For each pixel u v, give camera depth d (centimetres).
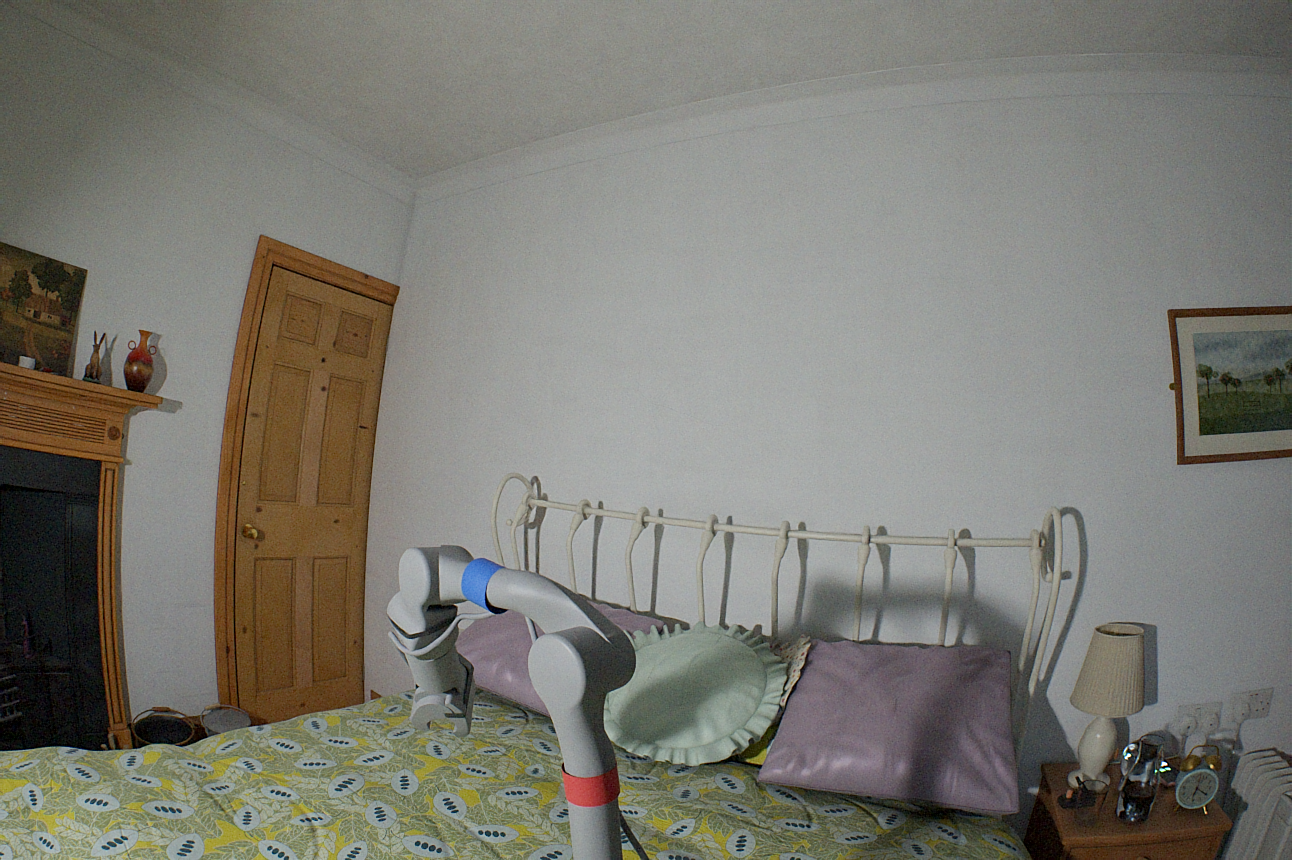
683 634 134.1
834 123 169.0
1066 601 110.3
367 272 238.5
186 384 161.1
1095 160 127.4
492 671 123.6
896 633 129.3
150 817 42.0
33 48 96.4
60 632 105.1
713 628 135.8
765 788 87.9
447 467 213.8
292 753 76.5
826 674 107.6
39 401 107.9
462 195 245.7
